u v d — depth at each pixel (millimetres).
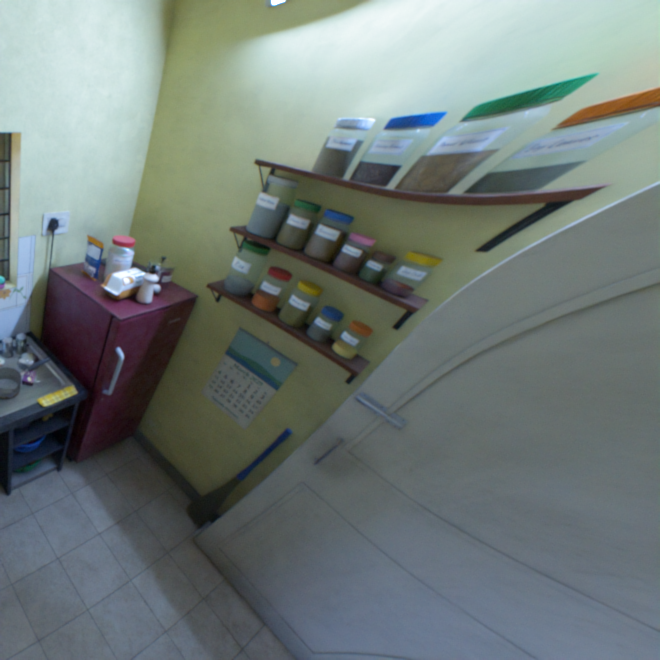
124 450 2197
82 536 1738
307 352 1085
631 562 551
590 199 549
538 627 643
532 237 584
